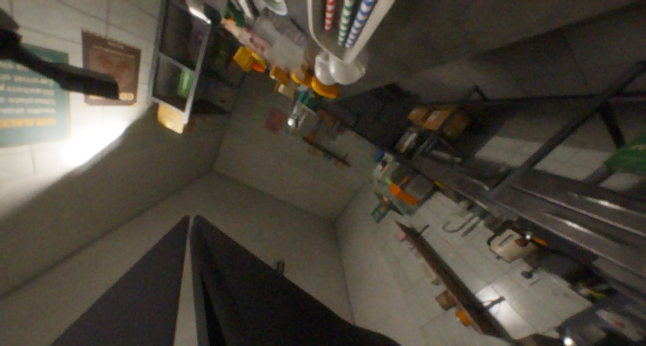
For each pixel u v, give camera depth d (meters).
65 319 0.964
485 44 0.132
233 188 2.896
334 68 0.316
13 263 0.885
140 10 0.883
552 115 0.941
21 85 0.639
